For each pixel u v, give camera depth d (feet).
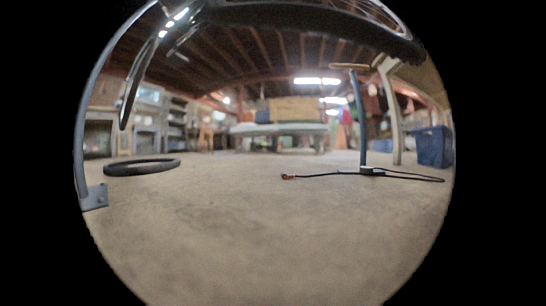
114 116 2.550
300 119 8.404
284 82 11.326
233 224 0.528
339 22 0.171
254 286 0.188
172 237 0.330
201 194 0.884
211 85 9.939
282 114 8.798
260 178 1.469
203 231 0.436
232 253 0.329
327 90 12.033
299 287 0.172
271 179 1.417
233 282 0.196
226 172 1.802
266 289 0.177
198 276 0.186
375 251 0.194
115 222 0.172
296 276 0.219
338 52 5.003
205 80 9.528
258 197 0.892
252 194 0.953
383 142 5.405
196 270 0.208
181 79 7.867
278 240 0.414
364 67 1.162
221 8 0.265
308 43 5.254
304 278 0.205
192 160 3.393
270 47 6.079
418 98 3.768
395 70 1.002
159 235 0.305
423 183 0.394
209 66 7.621
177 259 0.224
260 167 2.272
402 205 0.358
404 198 0.412
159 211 0.494
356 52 4.261
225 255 0.313
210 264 0.254
